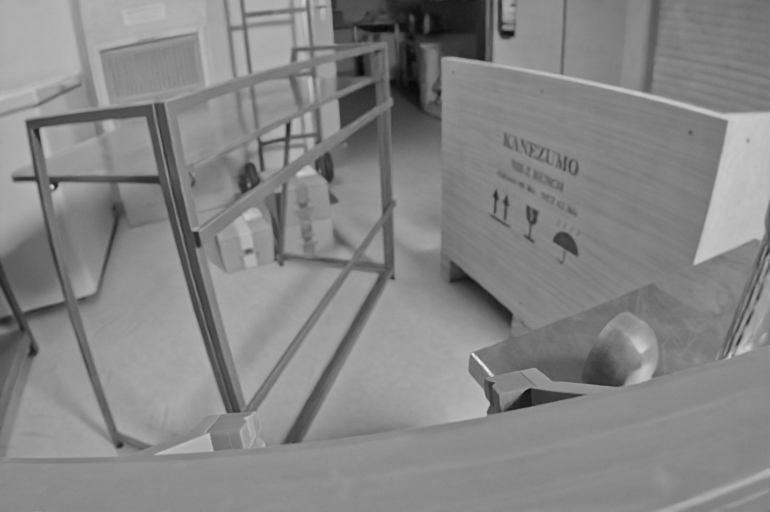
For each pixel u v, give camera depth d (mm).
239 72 2402
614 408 65
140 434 1125
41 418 1164
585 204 966
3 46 1846
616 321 263
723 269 404
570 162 977
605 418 63
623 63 3344
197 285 657
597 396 72
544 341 337
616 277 924
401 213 2268
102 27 1854
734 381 62
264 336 1480
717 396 59
